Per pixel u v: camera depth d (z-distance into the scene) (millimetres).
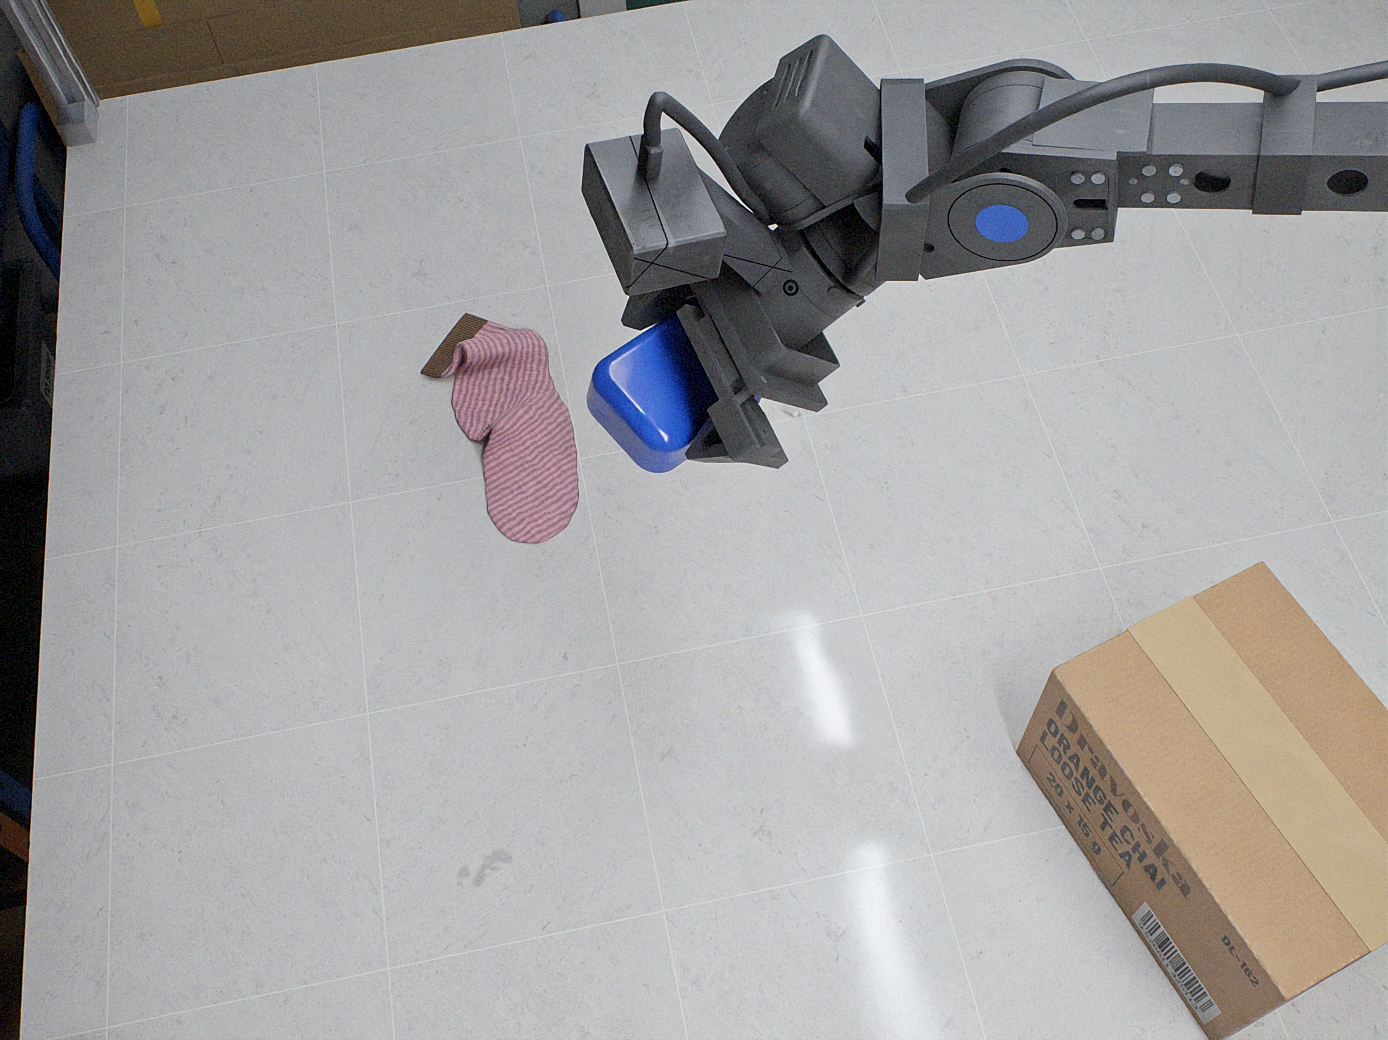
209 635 1020
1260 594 846
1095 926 885
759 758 953
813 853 917
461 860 925
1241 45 1292
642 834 929
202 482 1090
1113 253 1170
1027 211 596
